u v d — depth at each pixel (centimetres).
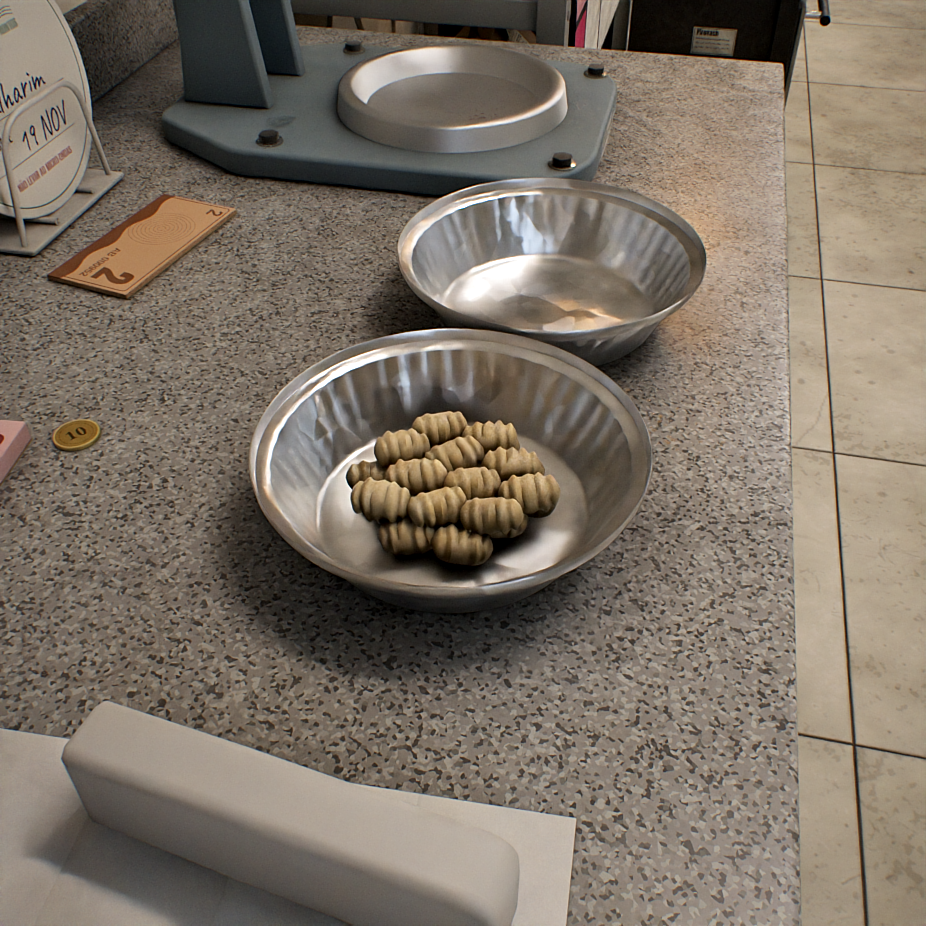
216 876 34.9
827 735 143.2
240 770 32.5
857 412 199.8
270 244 69.0
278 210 72.8
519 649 42.5
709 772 38.0
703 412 54.8
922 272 241.2
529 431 52.8
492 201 66.0
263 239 69.5
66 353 59.1
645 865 35.3
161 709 40.2
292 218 71.9
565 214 66.7
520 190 66.5
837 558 169.5
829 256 247.1
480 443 48.2
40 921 33.7
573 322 61.3
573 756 38.6
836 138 300.9
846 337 220.1
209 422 54.1
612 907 34.1
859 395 204.1
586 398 50.2
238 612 44.0
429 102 82.5
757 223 71.3
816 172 283.1
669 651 42.4
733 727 39.6
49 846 35.7
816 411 200.1
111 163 78.9
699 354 59.0
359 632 43.2
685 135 83.0
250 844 31.9
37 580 45.4
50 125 70.7
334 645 42.6
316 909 33.3
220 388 56.5
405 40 100.7
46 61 70.2
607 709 40.2
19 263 67.0
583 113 80.9
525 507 45.5
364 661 42.0
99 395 56.0
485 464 47.1
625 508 43.4
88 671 41.6
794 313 227.4
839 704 147.2
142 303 63.2
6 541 47.3
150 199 74.2
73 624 43.5
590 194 66.1
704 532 47.8
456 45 87.3
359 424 52.0
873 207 266.9
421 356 52.7
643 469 45.3
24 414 54.7
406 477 46.2
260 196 74.5
